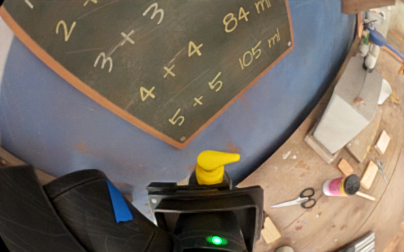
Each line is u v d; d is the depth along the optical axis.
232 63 0.161
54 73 0.064
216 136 0.260
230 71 0.168
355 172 0.251
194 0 0.091
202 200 0.097
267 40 0.162
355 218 0.168
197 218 0.076
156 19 0.089
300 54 0.237
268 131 0.397
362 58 0.203
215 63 0.150
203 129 0.216
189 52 0.126
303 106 0.469
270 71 0.220
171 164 0.245
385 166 0.155
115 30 0.077
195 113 0.185
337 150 0.296
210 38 0.126
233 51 0.150
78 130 0.111
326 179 0.315
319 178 0.333
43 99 0.065
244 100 0.233
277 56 0.193
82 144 0.123
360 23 0.376
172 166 0.251
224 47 0.141
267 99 0.274
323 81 0.464
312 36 0.218
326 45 0.284
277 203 0.374
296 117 0.496
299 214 0.312
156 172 0.238
